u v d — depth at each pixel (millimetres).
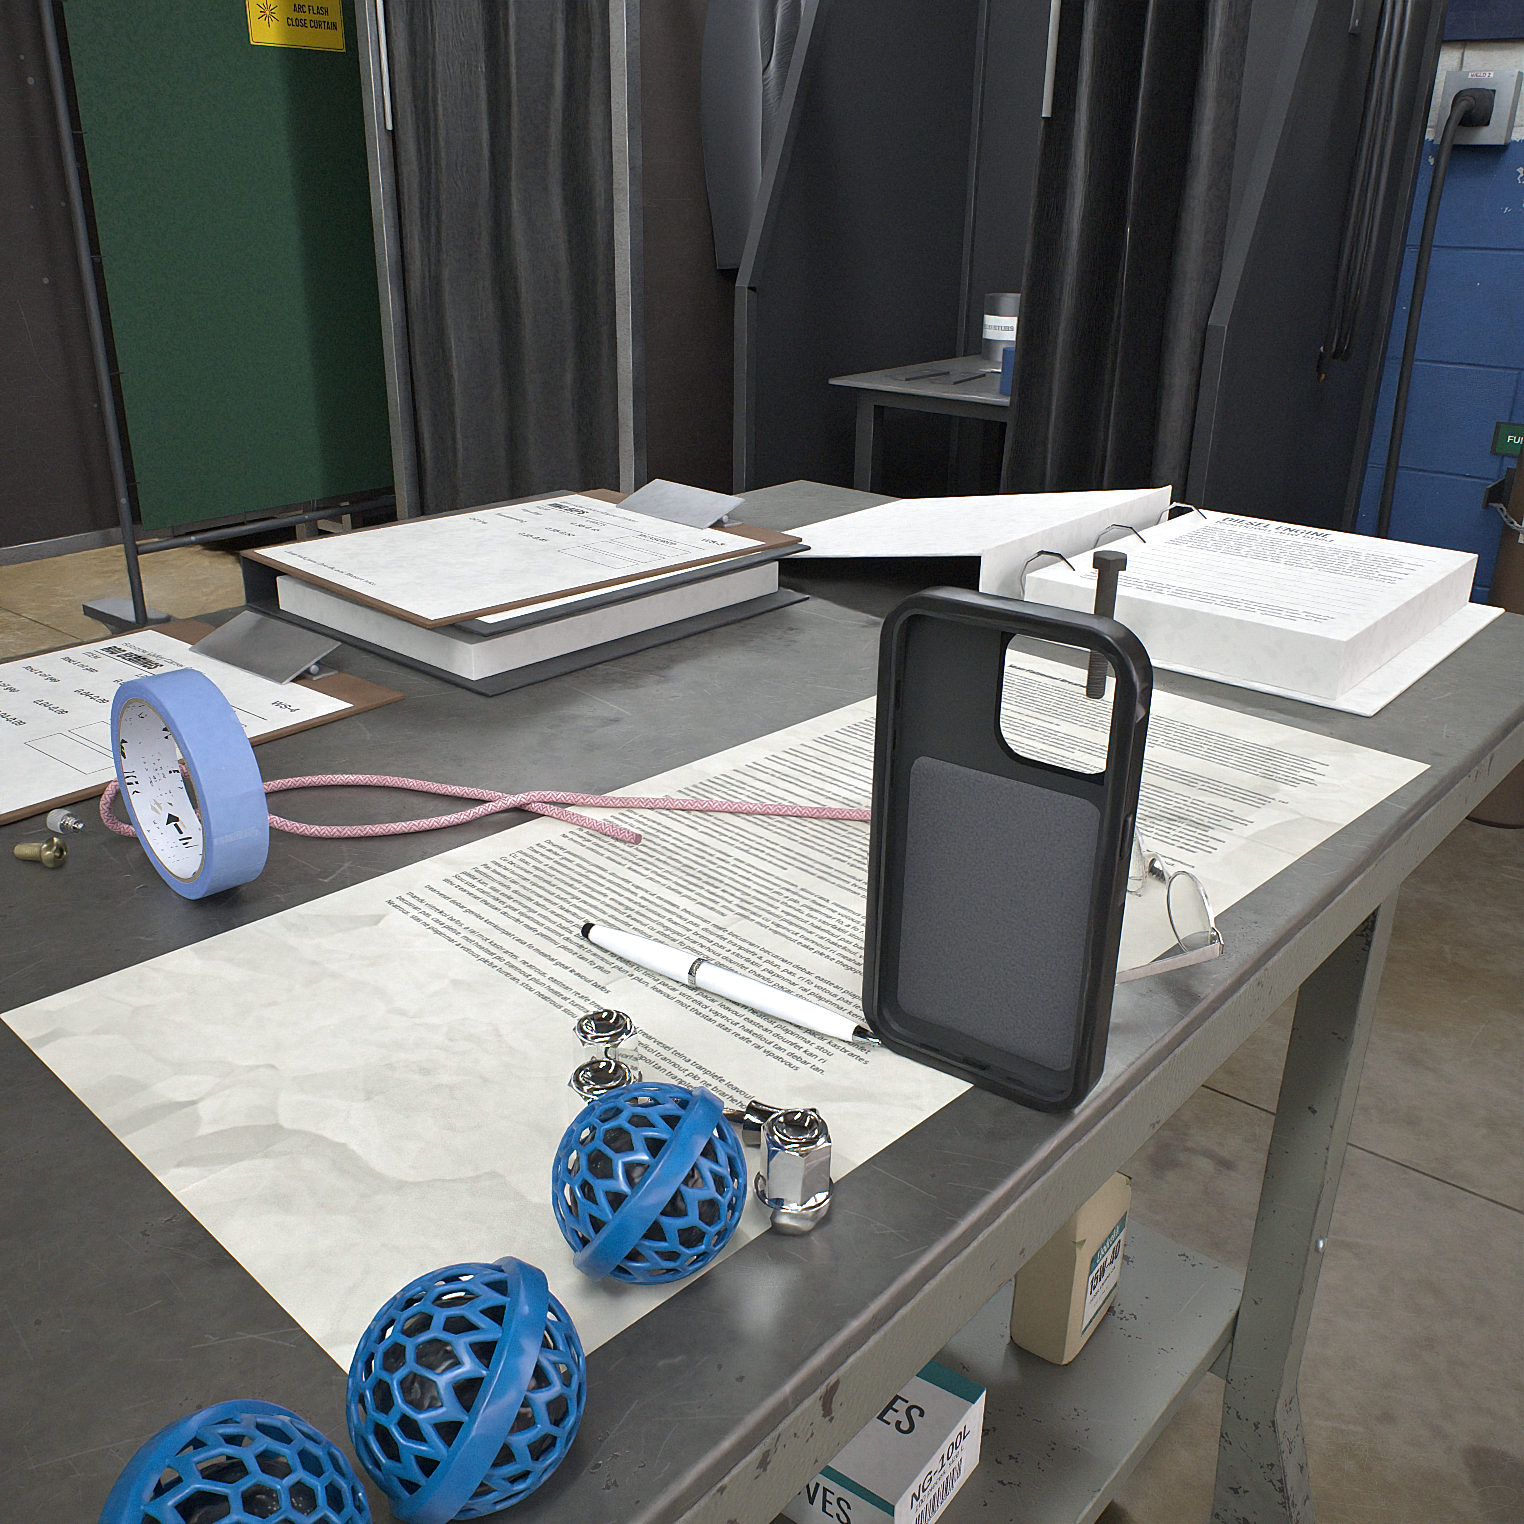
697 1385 372
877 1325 403
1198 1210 1697
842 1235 425
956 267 3168
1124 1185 1170
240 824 575
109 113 2967
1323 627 868
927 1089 493
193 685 582
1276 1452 1226
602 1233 377
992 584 996
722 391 3073
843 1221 431
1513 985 2186
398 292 3217
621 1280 390
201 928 587
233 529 3422
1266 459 2411
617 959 569
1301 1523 1254
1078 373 2255
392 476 3754
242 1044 510
